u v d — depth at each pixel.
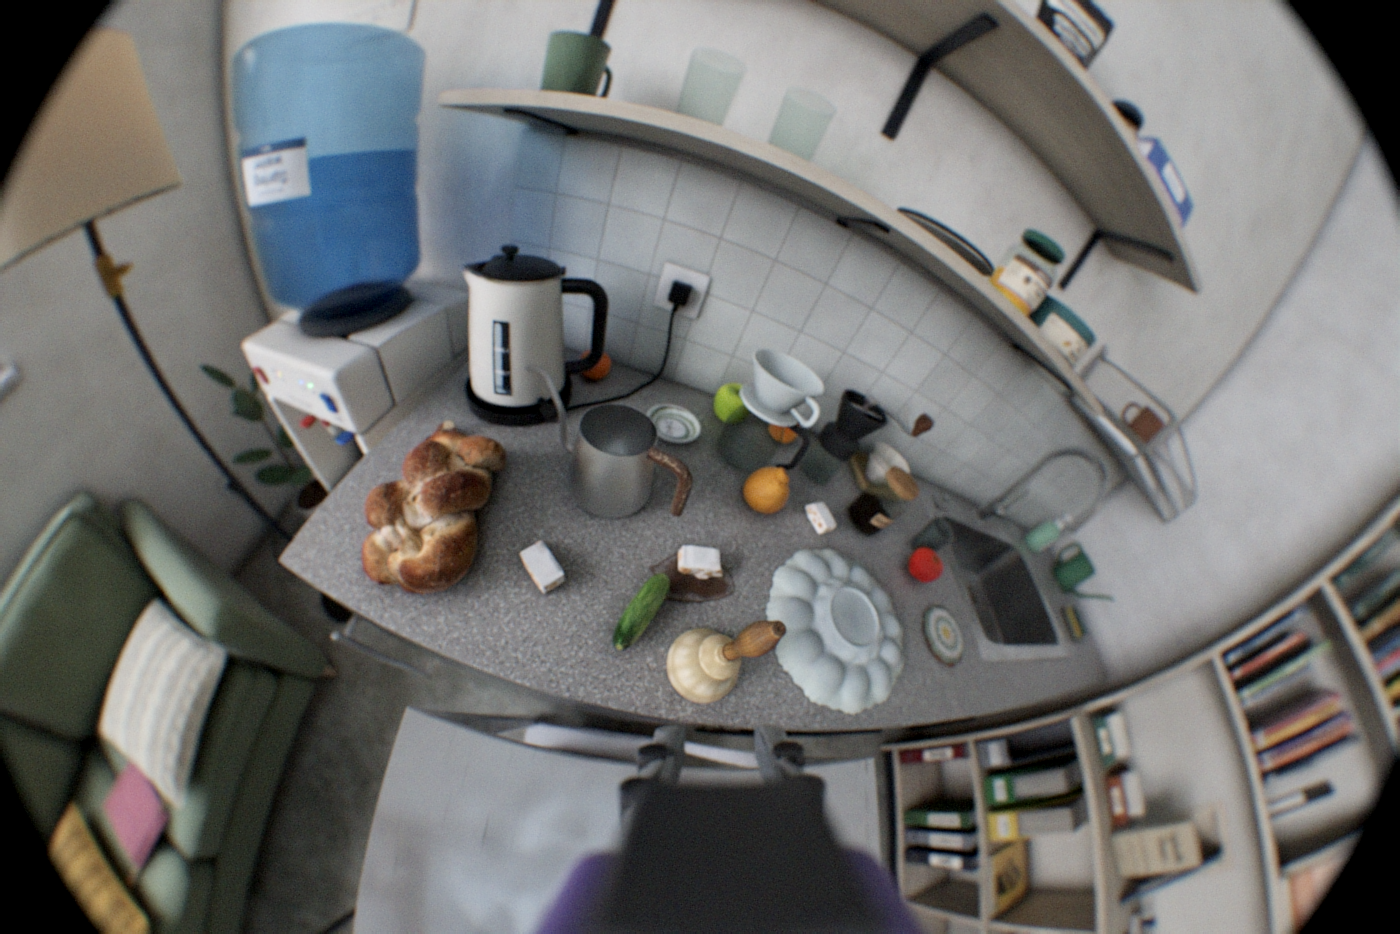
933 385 0.585
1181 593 0.359
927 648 0.412
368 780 0.470
